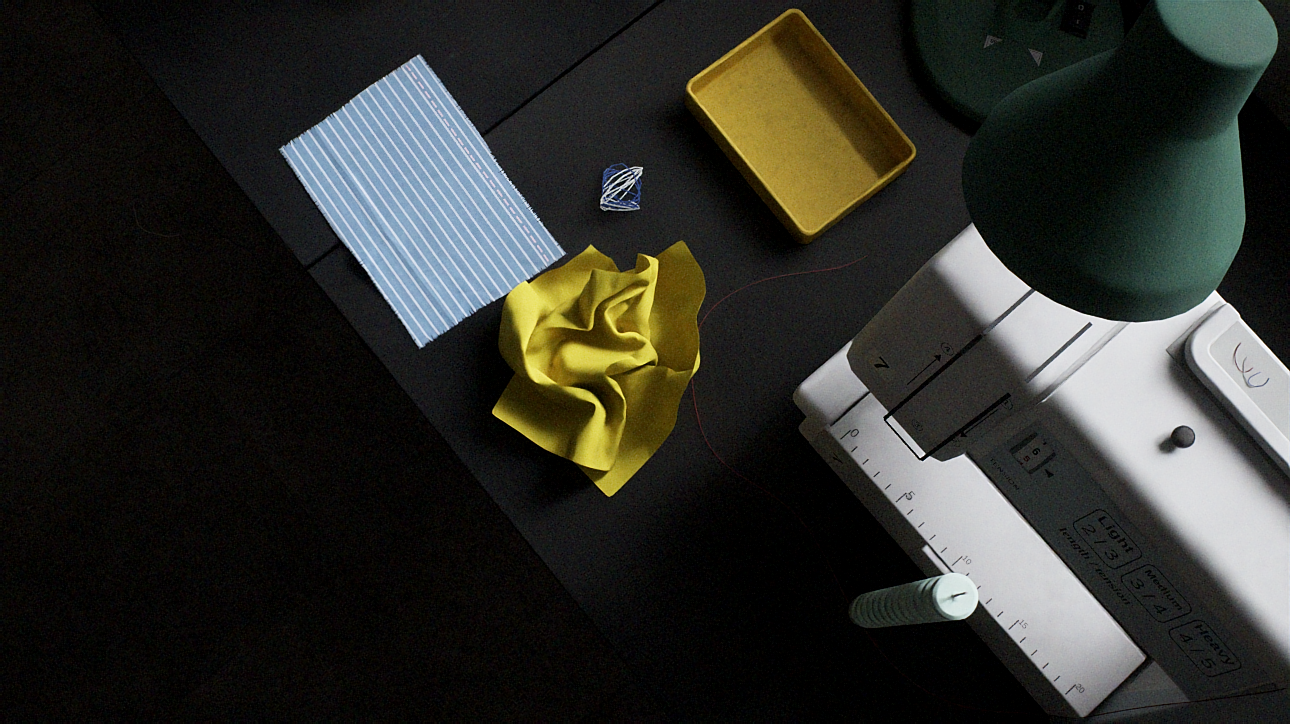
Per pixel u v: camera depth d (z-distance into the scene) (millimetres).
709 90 1003
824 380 880
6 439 1676
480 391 959
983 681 933
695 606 936
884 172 996
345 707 1631
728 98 1003
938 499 868
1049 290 574
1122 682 864
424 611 1656
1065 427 685
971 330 689
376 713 1631
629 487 950
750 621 936
